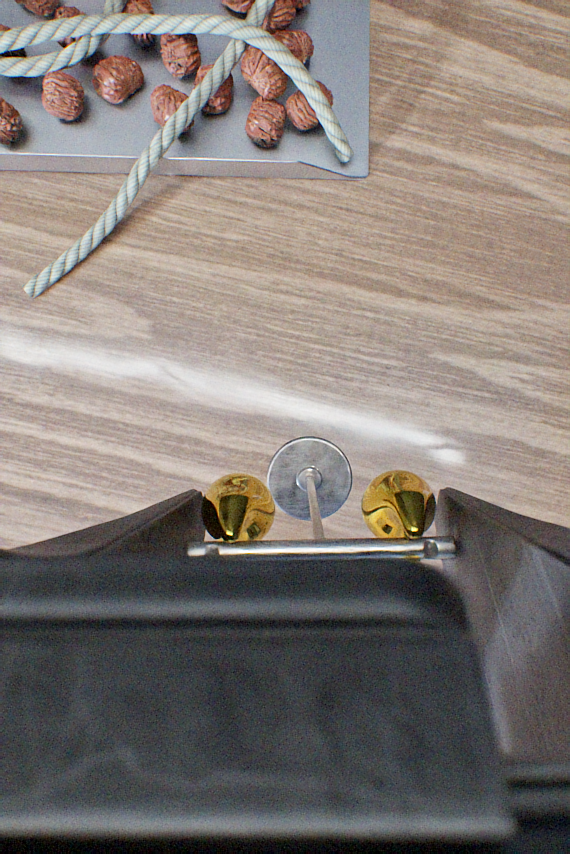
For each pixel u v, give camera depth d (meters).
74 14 0.364
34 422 0.383
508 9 0.405
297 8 0.389
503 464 0.391
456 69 0.402
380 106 0.399
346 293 0.393
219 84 0.367
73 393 0.384
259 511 0.133
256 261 0.392
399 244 0.395
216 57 0.396
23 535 0.380
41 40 0.357
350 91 0.398
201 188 0.393
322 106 0.366
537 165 0.401
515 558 0.096
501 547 0.103
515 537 0.096
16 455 0.382
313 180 0.395
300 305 0.392
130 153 0.391
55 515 0.381
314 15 0.399
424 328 0.393
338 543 0.130
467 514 0.122
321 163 0.395
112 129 0.391
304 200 0.395
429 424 0.391
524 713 0.096
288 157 0.394
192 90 0.394
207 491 0.137
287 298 0.391
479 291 0.396
